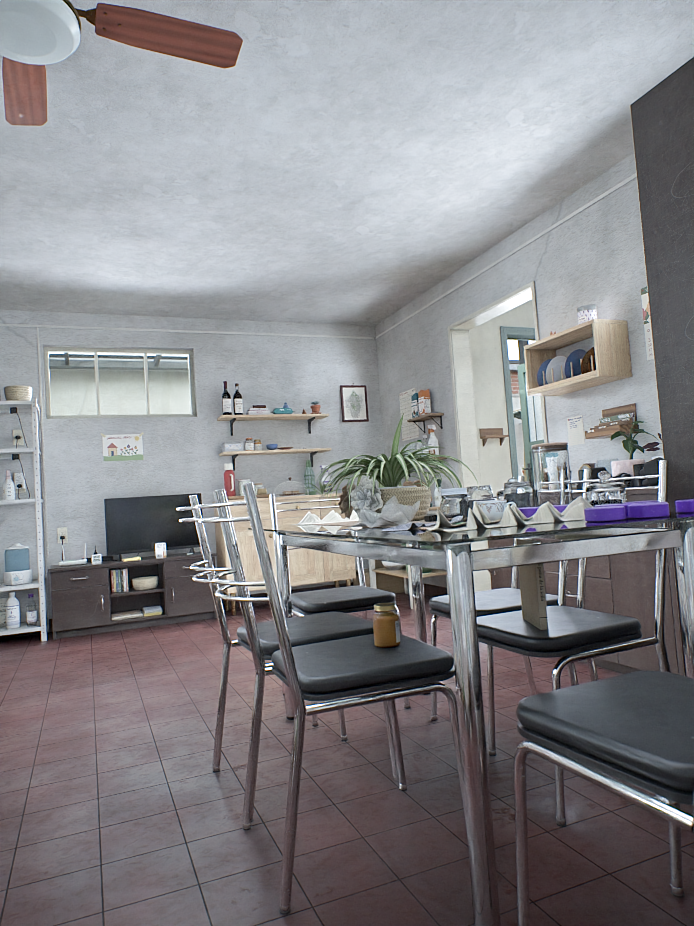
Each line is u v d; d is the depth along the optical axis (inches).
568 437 146.65
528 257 156.83
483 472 192.04
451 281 189.37
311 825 65.61
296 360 226.79
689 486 70.22
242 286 187.04
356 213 144.61
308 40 89.59
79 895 56.18
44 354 198.59
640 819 62.37
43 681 132.54
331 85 99.60
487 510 64.33
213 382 215.12
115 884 57.48
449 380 192.78
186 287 184.66
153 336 208.87
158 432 207.19
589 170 132.21
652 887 51.83
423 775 75.53
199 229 147.26
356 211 143.61
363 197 137.19
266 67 94.51
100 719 104.92
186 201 133.57
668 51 97.10
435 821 64.69
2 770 86.01
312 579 206.50
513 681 110.11
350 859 58.89
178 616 192.36
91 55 89.60
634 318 127.83
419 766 78.12
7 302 186.86
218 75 95.53
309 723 96.12
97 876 58.97
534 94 105.42
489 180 133.53
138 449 204.42
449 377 192.70
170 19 73.66
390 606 64.99
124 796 75.43
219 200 134.12
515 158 125.38
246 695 112.72
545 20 88.89
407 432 218.87
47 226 140.53
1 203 129.10
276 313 215.54
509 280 164.07
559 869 55.14
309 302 206.20
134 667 139.29
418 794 70.80
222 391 216.03
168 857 61.39
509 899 51.56
